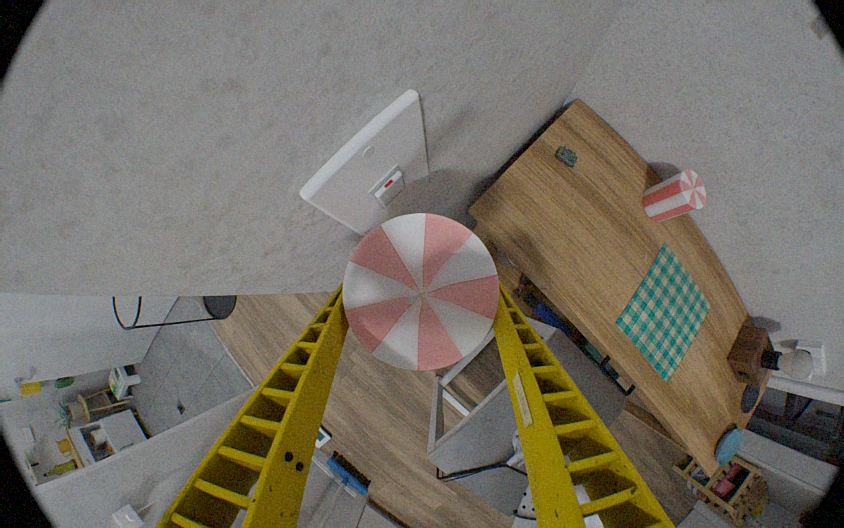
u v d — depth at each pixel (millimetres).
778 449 390
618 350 372
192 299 1267
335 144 103
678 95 259
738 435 299
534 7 115
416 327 108
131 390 1230
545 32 153
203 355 1225
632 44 259
